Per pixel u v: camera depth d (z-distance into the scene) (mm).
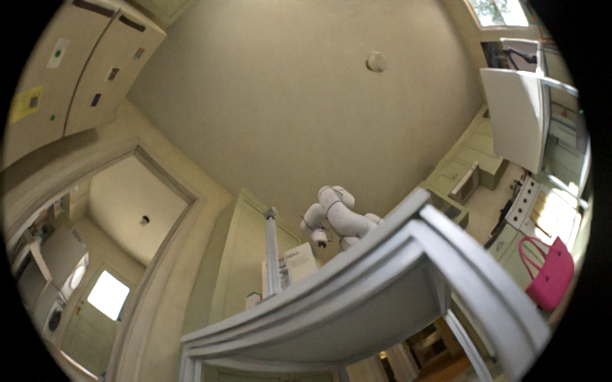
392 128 2022
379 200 2483
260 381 416
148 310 524
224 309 622
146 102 1419
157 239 2201
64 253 781
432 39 1478
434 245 152
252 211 1521
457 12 1030
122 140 1030
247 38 1365
